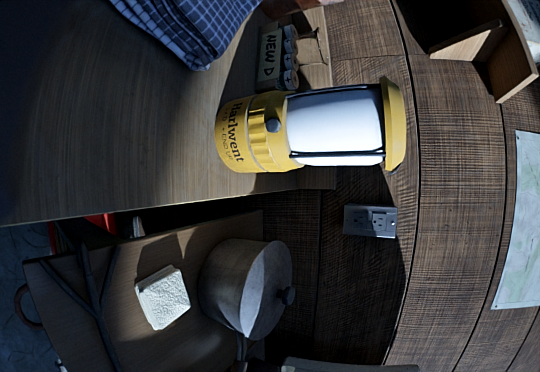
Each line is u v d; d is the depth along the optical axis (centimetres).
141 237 23.5
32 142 8.4
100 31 11.1
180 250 28.2
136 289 21.3
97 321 14.5
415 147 37.8
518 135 23.9
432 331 35.7
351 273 46.3
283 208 54.1
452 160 33.9
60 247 32.5
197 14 13.4
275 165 24.6
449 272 34.7
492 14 15.4
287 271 35.6
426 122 36.0
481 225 30.8
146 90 16.6
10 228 40.9
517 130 24.0
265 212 56.8
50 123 9.5
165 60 17.8
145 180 17.5
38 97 8.2
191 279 29.9
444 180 35.1
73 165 11.6
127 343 19.1
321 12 41.9
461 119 31.7
